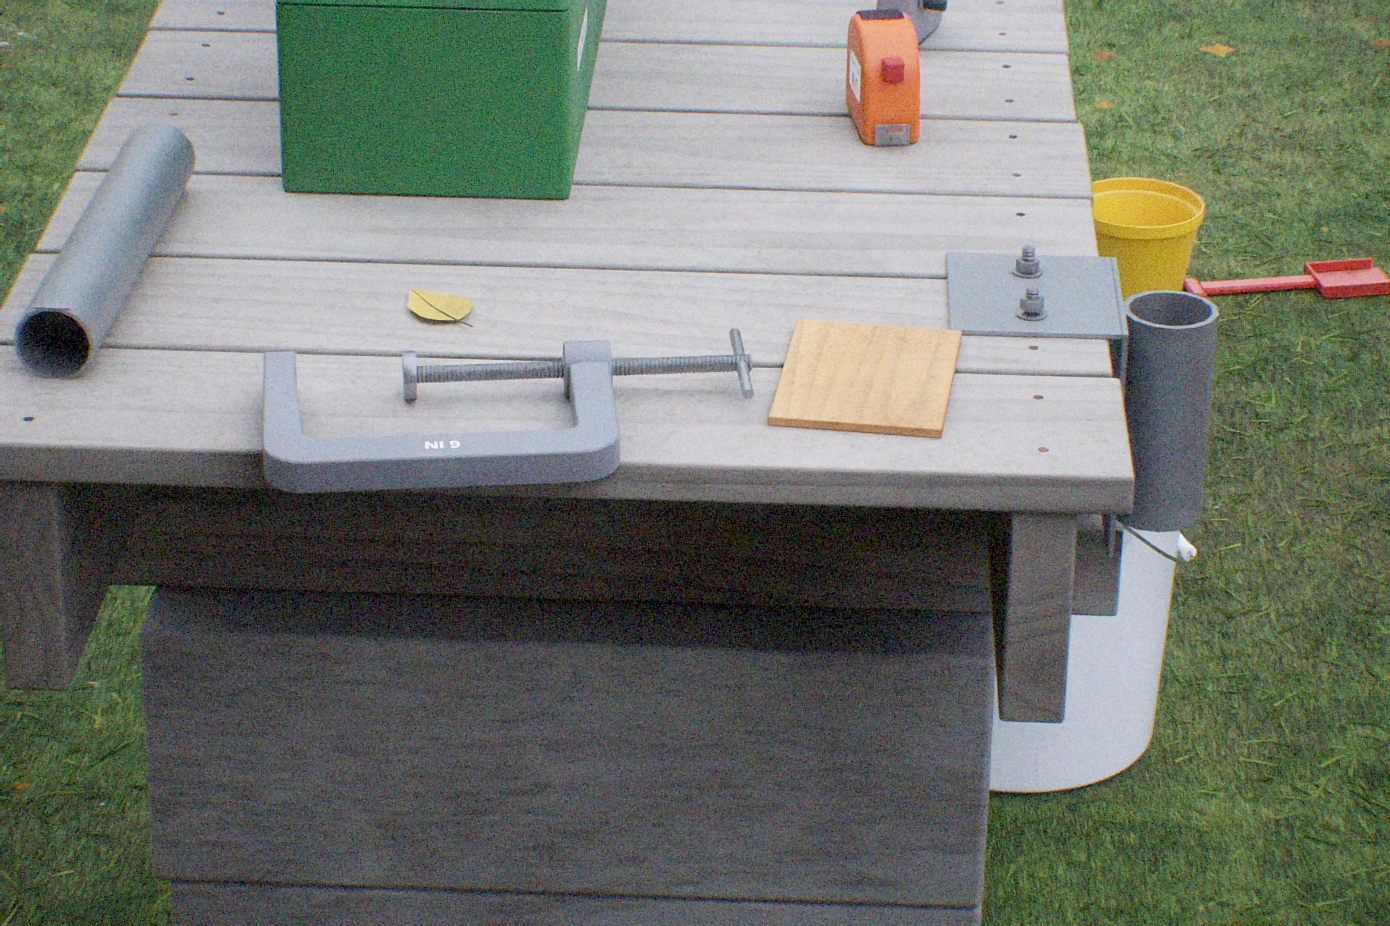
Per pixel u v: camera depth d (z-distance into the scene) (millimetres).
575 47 2437
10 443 2093
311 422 2120
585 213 2408
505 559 2400
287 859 2439
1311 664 3517
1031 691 2140
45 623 2149
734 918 2448
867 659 2355
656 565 2397
